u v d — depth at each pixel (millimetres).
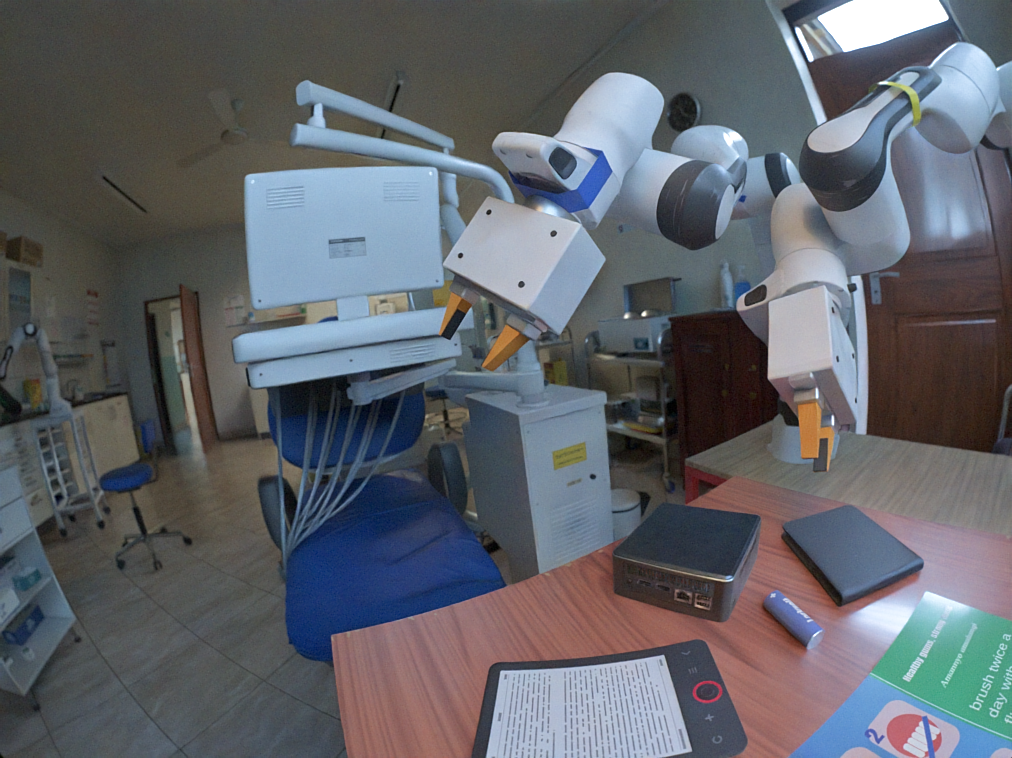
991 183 658
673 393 2401
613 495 1495
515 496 1013
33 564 628
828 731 108
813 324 281
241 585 1363
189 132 2233
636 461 2505
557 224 330
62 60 856
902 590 185
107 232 3230
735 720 146
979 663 69
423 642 284
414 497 1240
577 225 319
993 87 153
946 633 114
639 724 168
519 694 213
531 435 933
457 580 727
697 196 349
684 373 1872
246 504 2331
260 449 3876
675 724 160
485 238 373
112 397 2830
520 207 361
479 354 1662
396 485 1400
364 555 822
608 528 1034
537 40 2196
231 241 4564
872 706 106
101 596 993
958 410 911
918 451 569
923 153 888
